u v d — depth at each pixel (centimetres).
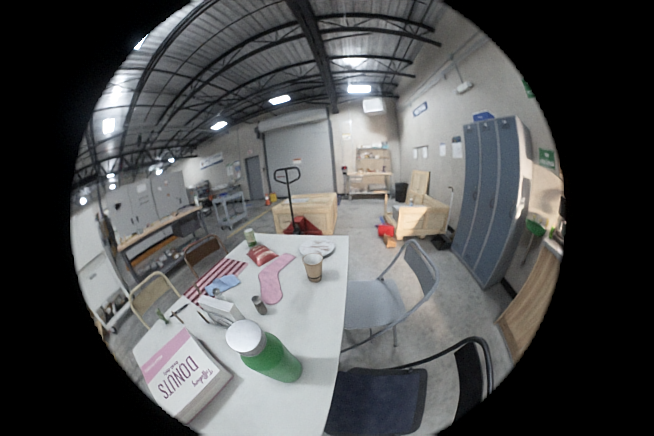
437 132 197.2
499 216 59.6
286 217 239.4
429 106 190.0
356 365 58.7
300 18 49.7
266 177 590.4
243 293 50.1
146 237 97.8
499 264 54.5
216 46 81.0
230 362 20.8
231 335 12.9
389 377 24.2
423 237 194.0
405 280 128.3
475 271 88.8
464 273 103.4
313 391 15.9
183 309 34.4
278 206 244.5
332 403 18.1
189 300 40.2
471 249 103.5
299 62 218.7
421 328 71.2
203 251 94.9
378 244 206.5
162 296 94.4
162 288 48.5
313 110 417.5
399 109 354.8
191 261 81.3
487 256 73.3
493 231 68.2
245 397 11.2
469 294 75.5
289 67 228.7
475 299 65.7
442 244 169.8
